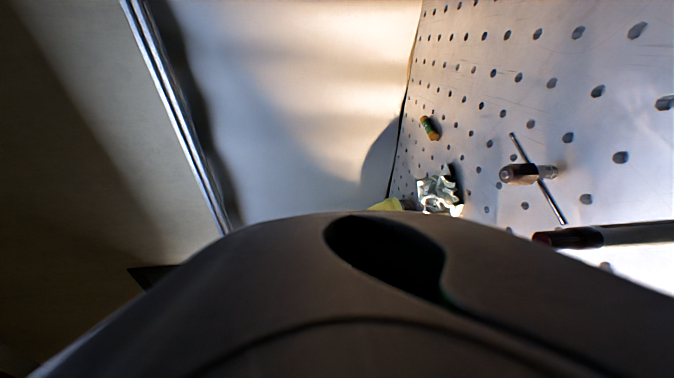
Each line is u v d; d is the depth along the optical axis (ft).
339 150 2.567
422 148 1.965
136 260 3.752
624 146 0.675
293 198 3.001
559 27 0.834
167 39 1.896
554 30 0.851
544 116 0.905
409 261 0.166
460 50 1.395
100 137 2.583
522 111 1.000
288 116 2.361
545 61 0.890
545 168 0.859
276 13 1.818
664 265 0.608
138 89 2.339
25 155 2.632
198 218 3.354
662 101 0.609
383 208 2.241
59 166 2.739
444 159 1.633
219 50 1.965
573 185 0.815
